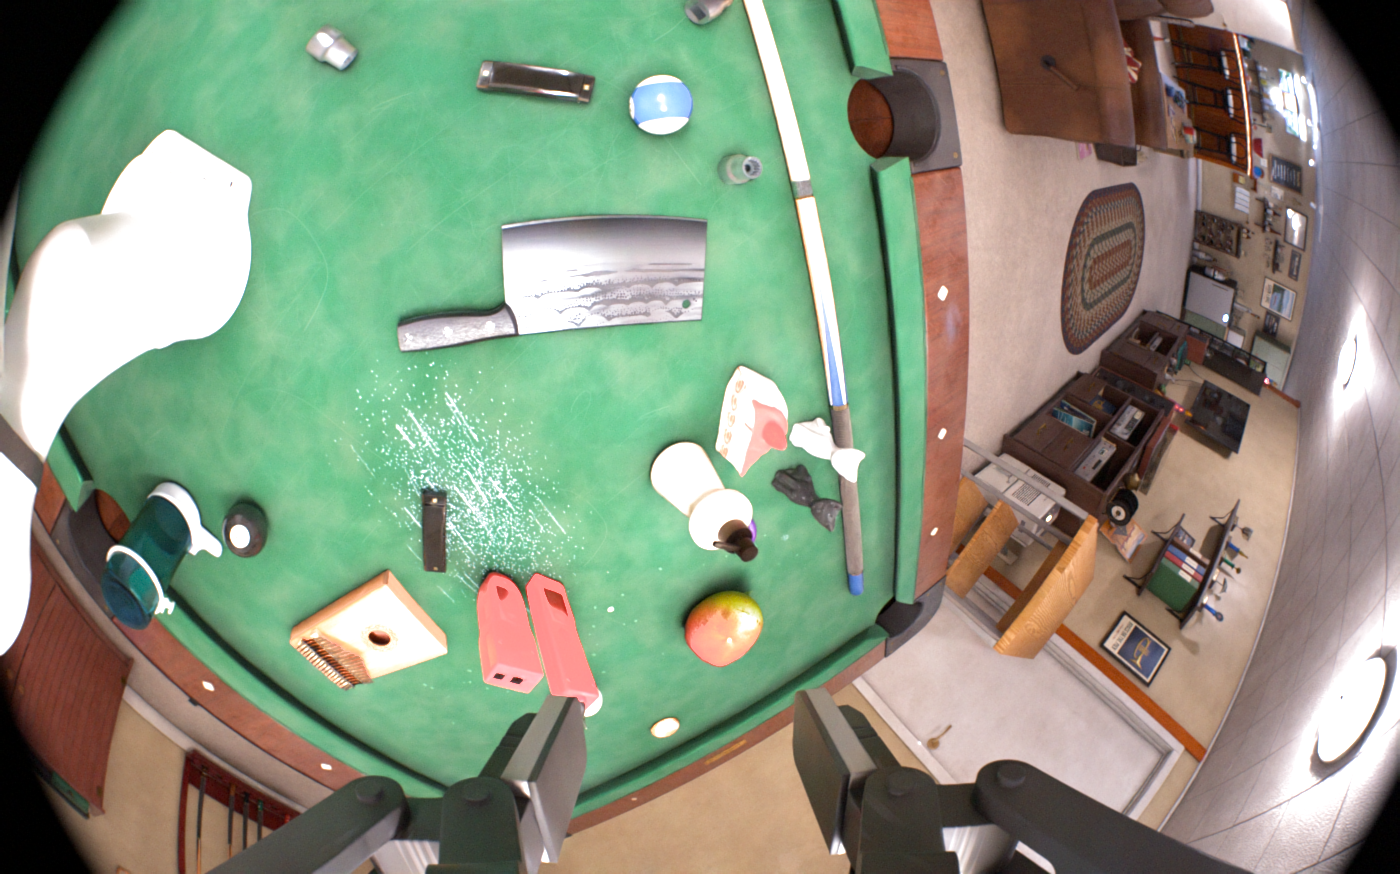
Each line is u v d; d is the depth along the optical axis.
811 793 0.082
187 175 0.147
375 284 0.314
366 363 0.339
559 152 0.337
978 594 2.388
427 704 0.541
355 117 0.233
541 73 0.279
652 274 0.429
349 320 0.314
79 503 0.137
